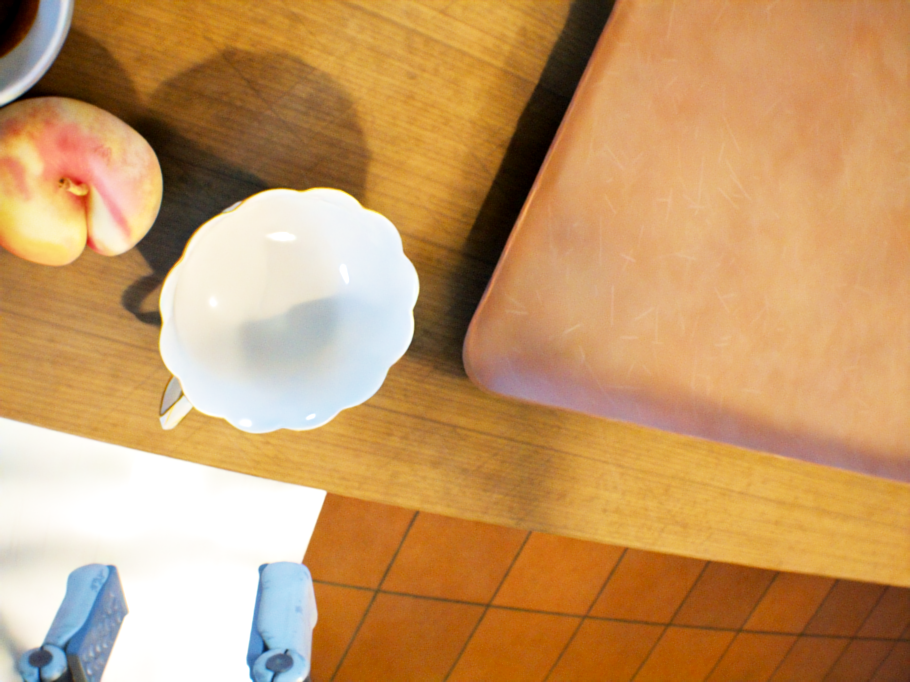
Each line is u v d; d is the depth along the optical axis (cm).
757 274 56.0
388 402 50.9
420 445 52.9
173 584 60.0
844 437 65.4
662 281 53.6
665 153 50.1
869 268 59.5
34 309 41.7
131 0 37.6
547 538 191.3
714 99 49.7
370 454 51.9
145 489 56.3
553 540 192.2
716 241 53.8
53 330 42.5
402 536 177.6
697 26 47.5
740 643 233.8
